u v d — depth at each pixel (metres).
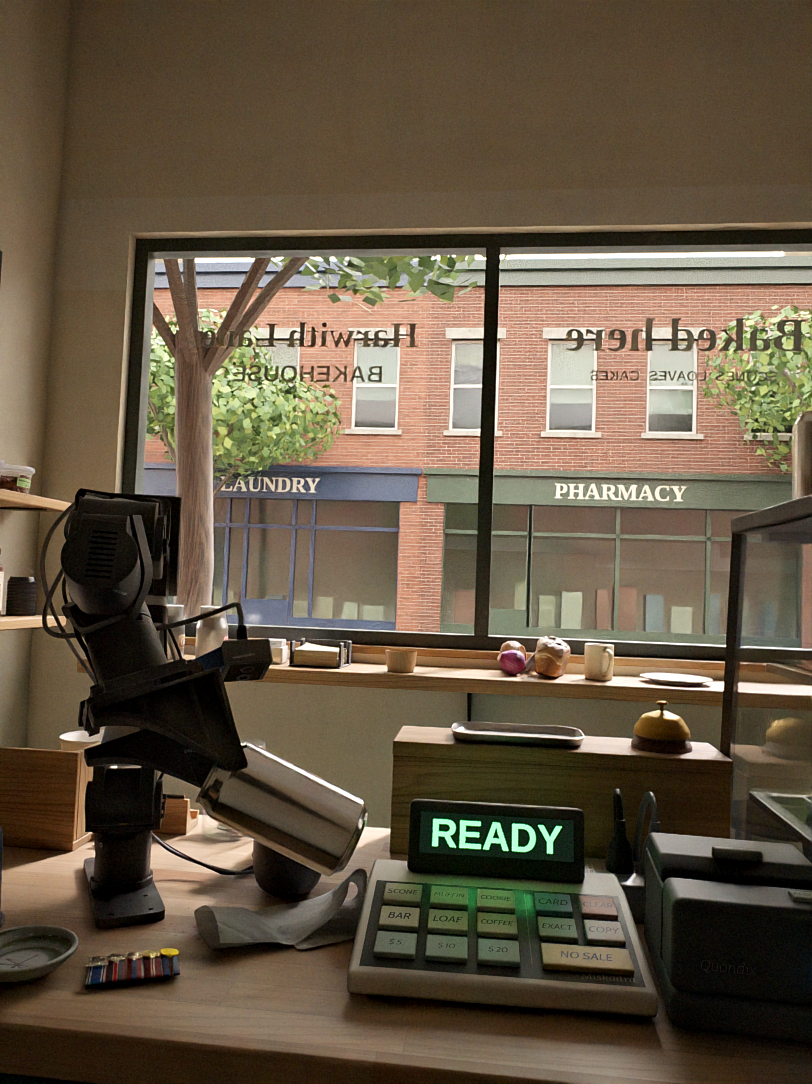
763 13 2.426
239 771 0.632
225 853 1.081
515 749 1.085
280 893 0.922
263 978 0.745
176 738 0.620
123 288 2.610
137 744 0.684
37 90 2.513
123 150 2.639
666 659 2.354
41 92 2.535
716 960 0.672
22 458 2.493
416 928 0.765
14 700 2.489
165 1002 0.697
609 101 2.464
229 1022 0.669
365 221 2.530
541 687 2.118
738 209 2.399
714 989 0.671
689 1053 0.648
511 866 0.863
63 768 1.073
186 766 0.686
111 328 2.606
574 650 2.421
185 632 2.564
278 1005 0.699
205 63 2.624
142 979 0.735
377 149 2.539
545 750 1.081
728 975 0.669
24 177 2.459
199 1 2.640
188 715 0.634
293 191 2.563
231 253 2.645
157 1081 0.637
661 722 1.099
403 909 0.790
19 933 0.777
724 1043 0.665
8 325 2.402
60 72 2.638
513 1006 0.712
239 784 0.628
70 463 2.595
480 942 0.743
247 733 2.475
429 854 0.872
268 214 2.568
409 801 1.107
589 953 0.730
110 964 0.745
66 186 2.655
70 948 0.742
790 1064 0.638
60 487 2.594
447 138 2.515
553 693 2.113
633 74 2.460
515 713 2.386
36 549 2.584
